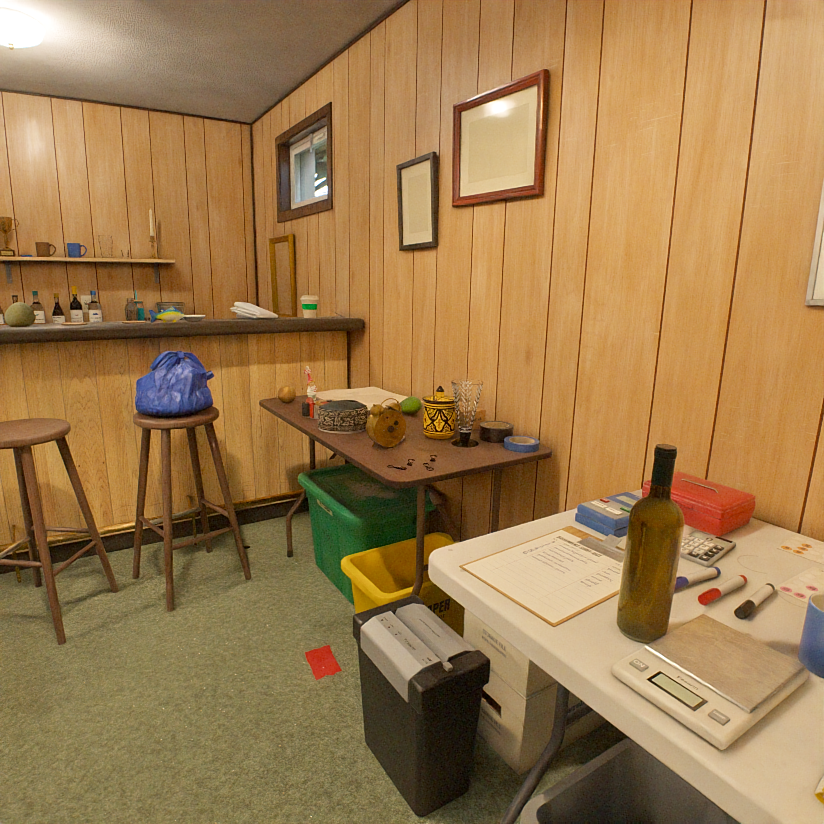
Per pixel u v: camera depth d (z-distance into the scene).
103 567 2.176
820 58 1.045
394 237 2.491
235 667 1.805
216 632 1.987
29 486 1.818
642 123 1.397
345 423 1.897
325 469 2.509
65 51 2.689
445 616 1.890
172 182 3.817
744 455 1.275
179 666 1.800
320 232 3.171
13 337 2.024
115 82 3.144
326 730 1.553
